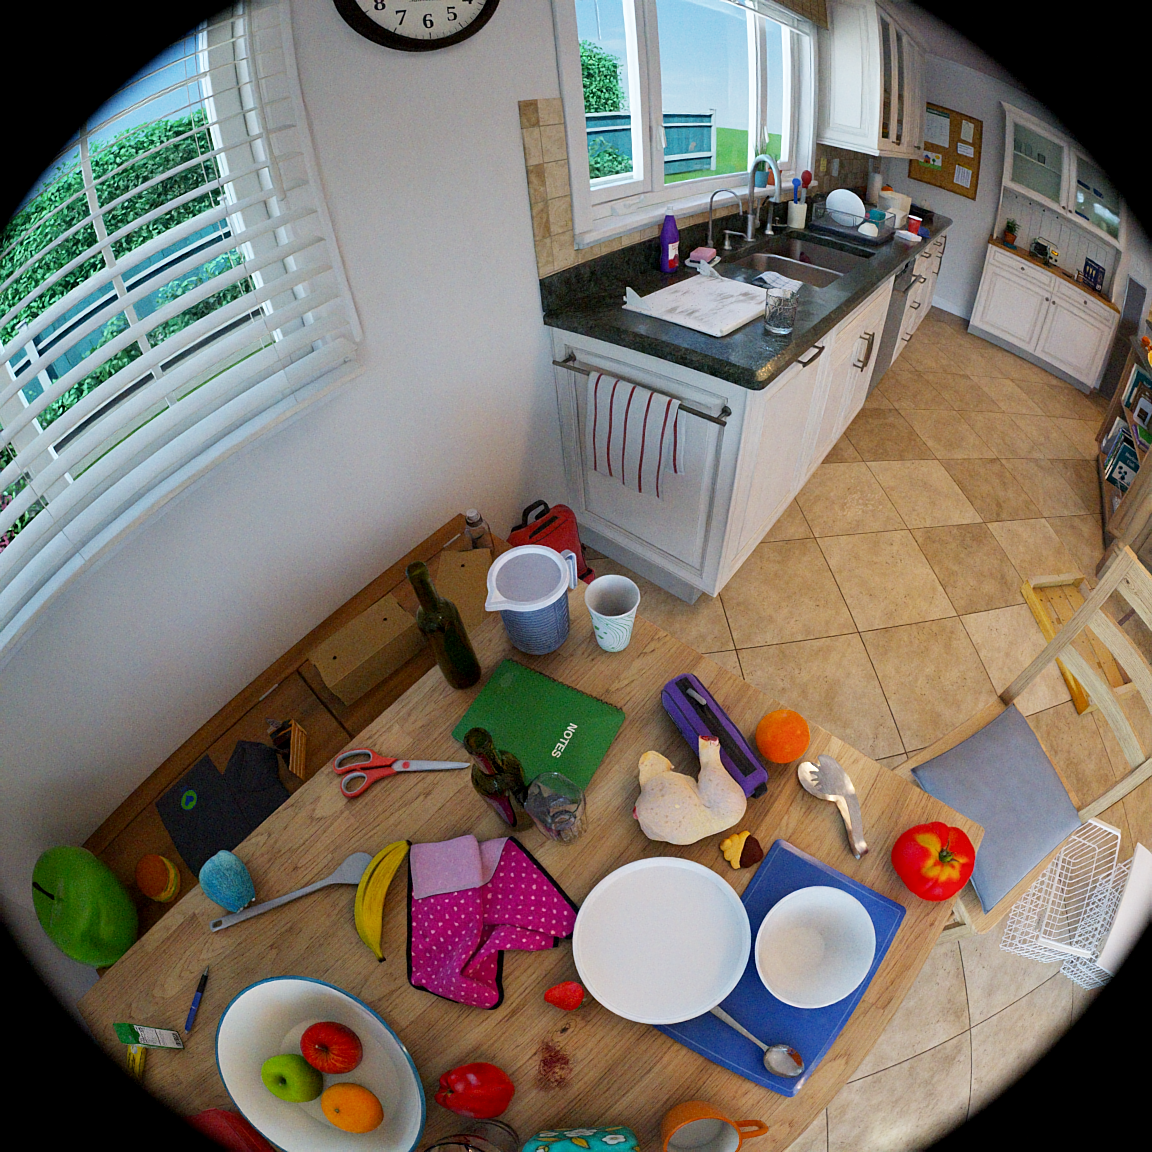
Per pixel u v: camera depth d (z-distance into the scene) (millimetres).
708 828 606
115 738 910
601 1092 432
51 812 778
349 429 1112
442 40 677
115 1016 407
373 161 802
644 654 828
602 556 1998
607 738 730
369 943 538
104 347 567
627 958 535
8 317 373
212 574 992
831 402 1821
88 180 427
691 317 1278
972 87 1959
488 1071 420
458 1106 369
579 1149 318
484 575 1232
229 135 587
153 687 963
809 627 1721
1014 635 1595
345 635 1149
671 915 566
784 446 1559
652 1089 429
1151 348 1436
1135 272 1912
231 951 537
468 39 737
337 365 960
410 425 1241
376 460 1213
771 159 1459
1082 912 823
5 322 367
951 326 3393
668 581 1827
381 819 679
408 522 1392
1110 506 1833
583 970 522
